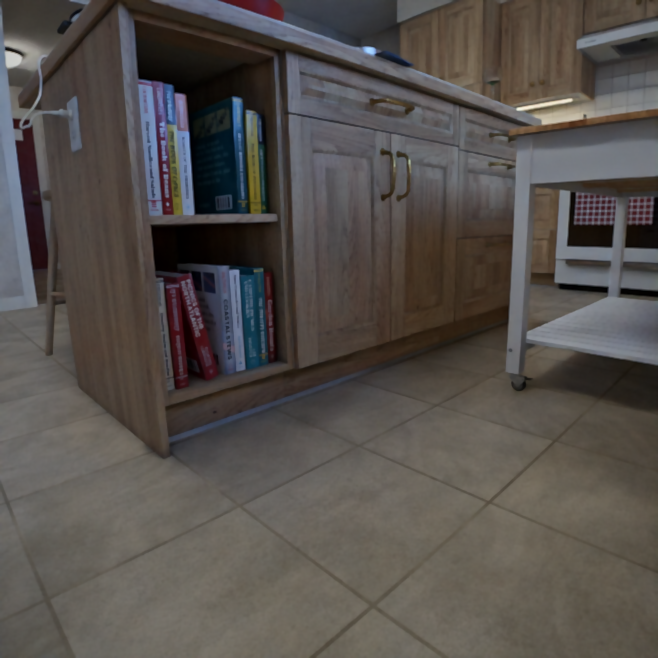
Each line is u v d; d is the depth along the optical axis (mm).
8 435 1052
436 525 707
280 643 505
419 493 795
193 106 1297
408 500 776
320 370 1318
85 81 920
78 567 626
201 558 646
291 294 1141
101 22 815
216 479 857
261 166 1076
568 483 805
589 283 2931
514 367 1245
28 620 532
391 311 1407
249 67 1082
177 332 977
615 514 710
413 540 674
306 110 1072
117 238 918
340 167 1178
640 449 911
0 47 2617
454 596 565
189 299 989
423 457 919
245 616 544
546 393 1237
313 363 1204
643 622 506
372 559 638
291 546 669
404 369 1483
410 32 3610
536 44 3190
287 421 1110
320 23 4298
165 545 674
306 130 1080
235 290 1075
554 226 3073
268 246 1144
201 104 1264
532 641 494
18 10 3667
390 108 1280
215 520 733
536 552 636
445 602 556
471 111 1576
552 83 3170
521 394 1237
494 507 746
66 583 595
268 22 930
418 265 1476
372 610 549
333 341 1246
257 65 1059
